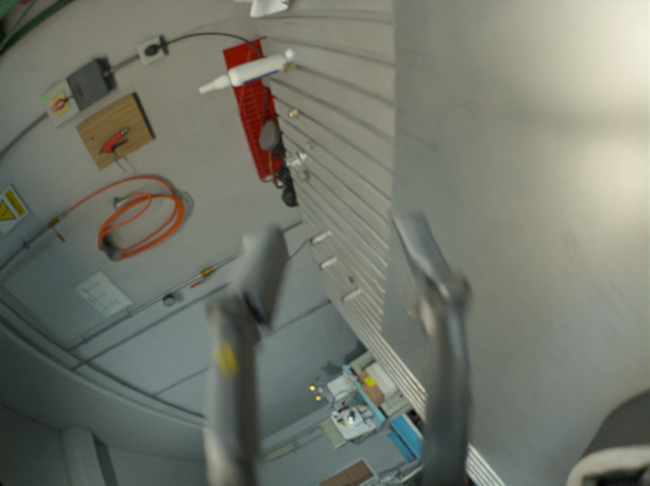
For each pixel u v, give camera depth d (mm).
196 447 3388
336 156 388
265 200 1506
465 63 127
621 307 95
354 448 4523
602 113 74
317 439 4719
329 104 335
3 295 815
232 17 847
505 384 223
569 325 136
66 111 656
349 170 364
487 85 123
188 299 1624
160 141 1016
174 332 1723
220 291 1733
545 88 94
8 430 877
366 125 288
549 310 149
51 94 579
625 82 55
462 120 153
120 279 1268
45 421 1402
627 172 74
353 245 479
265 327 81
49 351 1169
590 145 87
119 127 853
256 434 52
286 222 1684
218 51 915
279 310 2199
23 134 598
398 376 616
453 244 219
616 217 87
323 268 588
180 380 2094
